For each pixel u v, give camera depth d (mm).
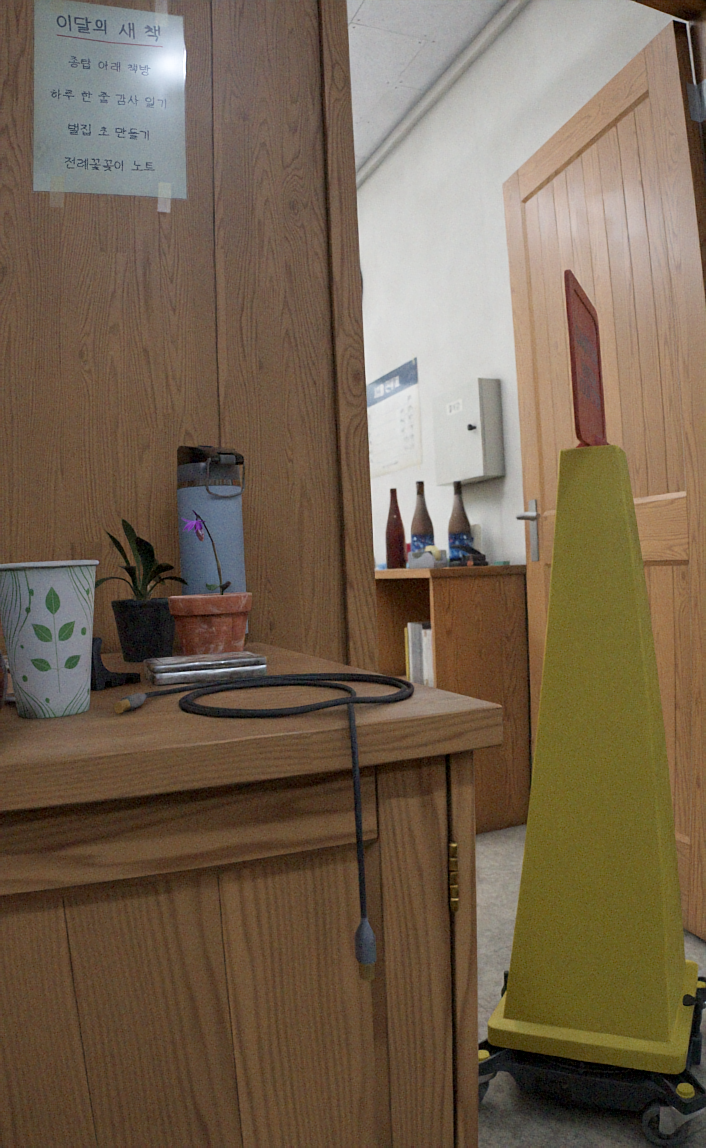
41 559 1005
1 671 483
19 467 991
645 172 1726
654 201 1709
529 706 2647
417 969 535
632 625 1152
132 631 895
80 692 569
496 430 2682
